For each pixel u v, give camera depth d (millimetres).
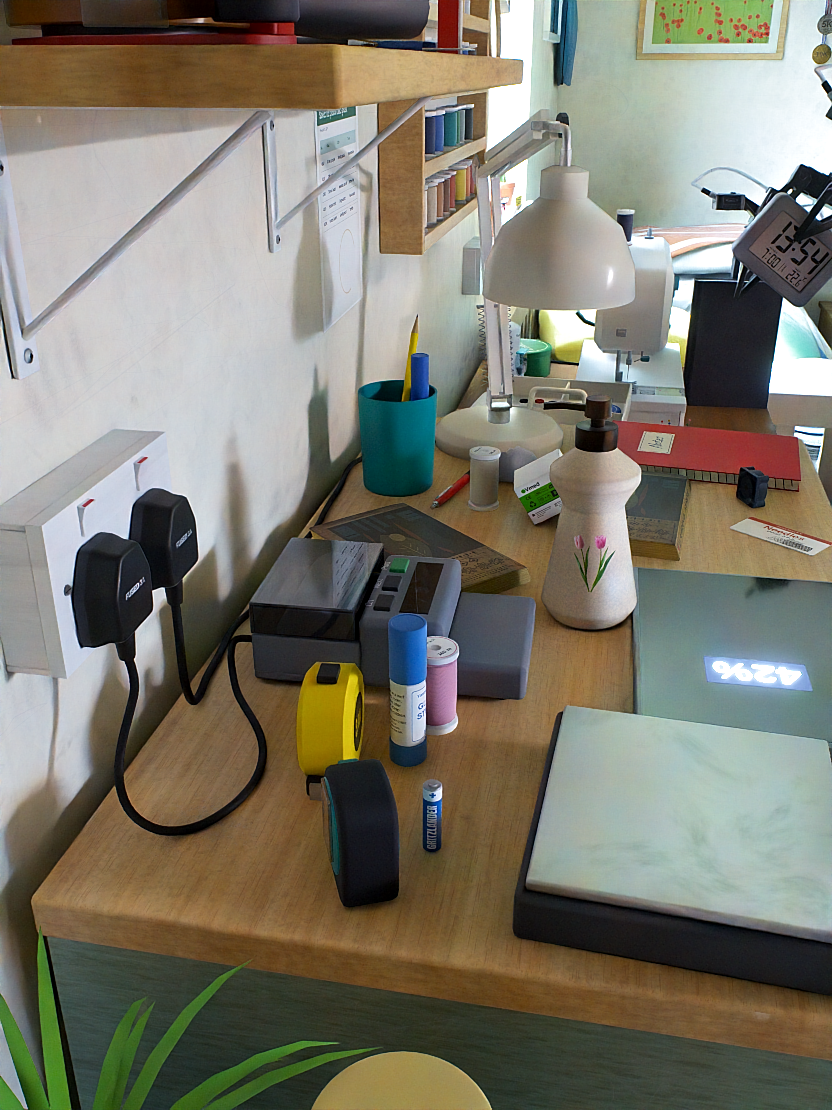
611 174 3893
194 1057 579
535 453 1143
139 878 556
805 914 486
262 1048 565
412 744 639
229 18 366
